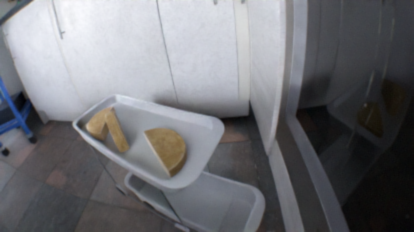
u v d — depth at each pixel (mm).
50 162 722
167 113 481
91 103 907
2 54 984
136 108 546
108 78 818
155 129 401
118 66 782
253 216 366
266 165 622
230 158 693
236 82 773
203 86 795
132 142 406
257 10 483
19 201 450
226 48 706
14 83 1126
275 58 386
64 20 687
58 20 688
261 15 451
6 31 724
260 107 589
